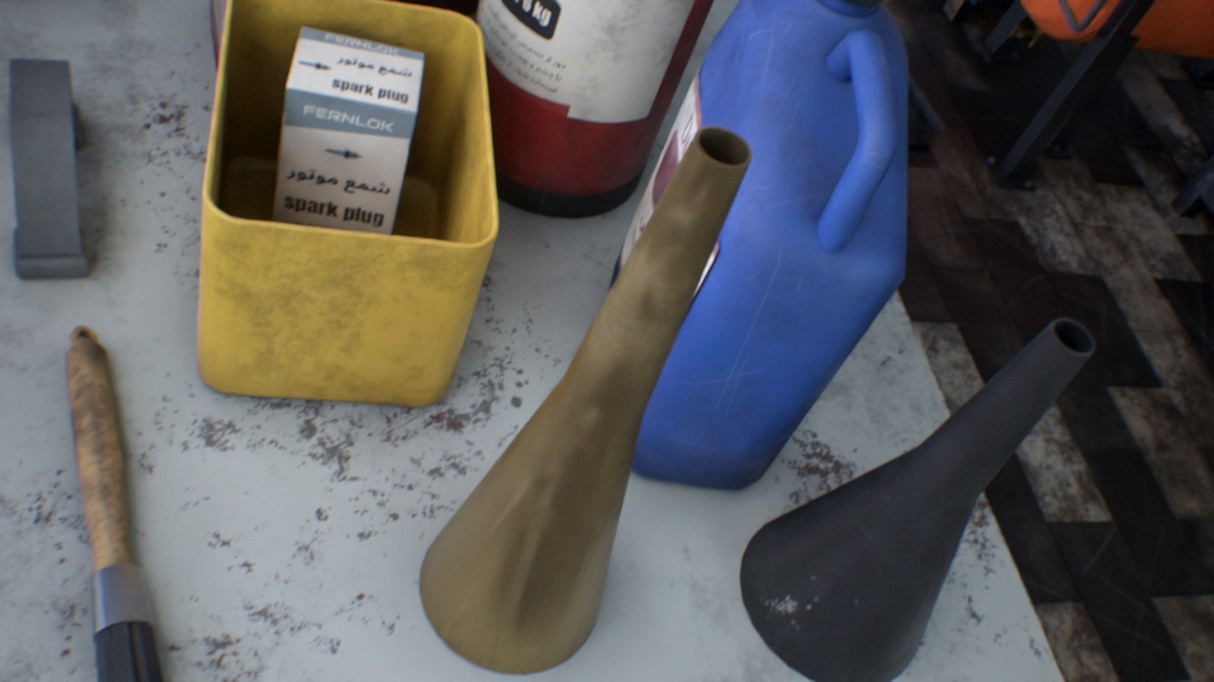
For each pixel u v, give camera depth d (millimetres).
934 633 732
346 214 754
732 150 429
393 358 683
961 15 3069
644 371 490
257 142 799
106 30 857
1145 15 2533
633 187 894
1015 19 2928
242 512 652
